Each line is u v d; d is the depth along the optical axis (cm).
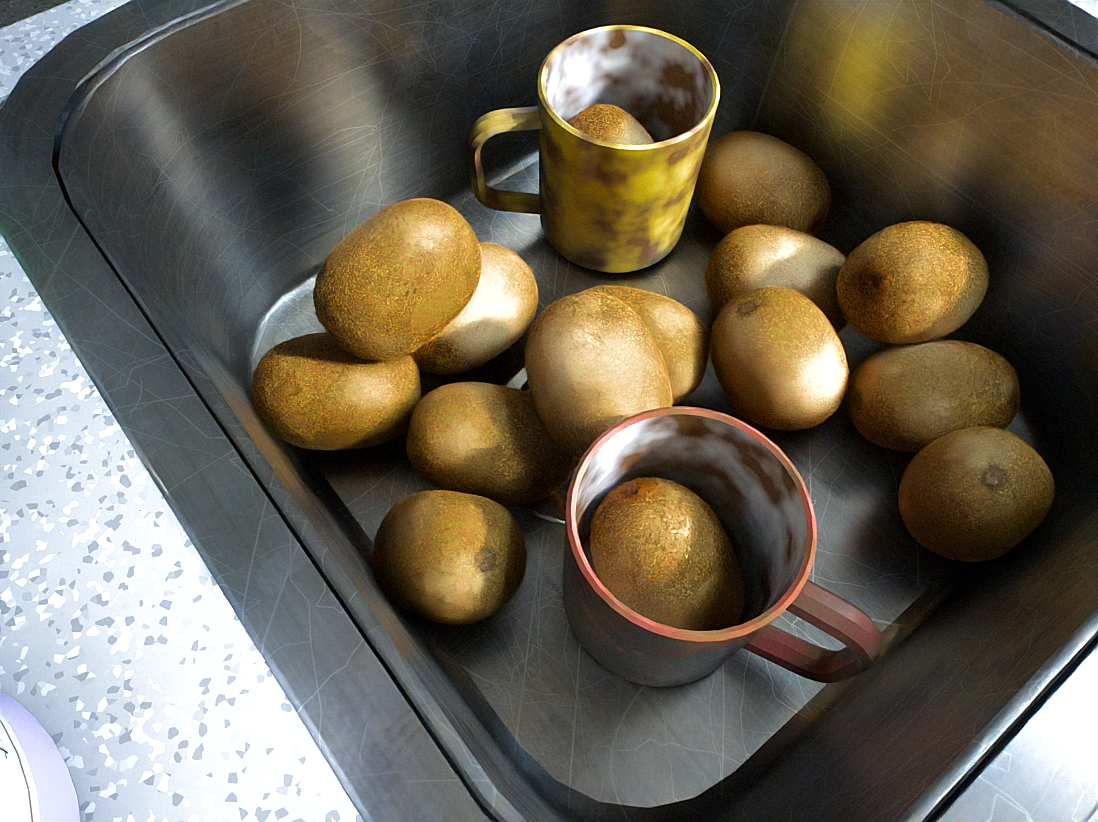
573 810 28.9
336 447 34.1
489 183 43.5
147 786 17.2
